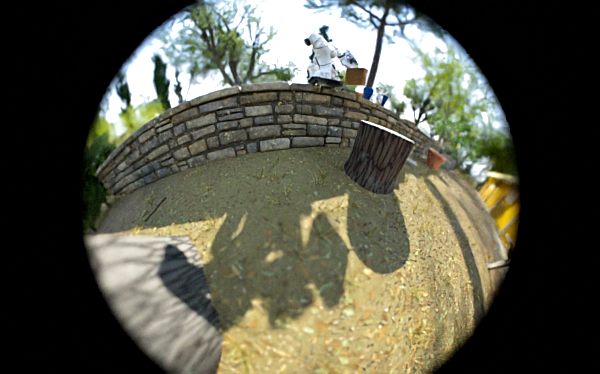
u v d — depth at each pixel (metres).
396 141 0.483
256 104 0.790
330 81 0.666
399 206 0.662
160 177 0.765
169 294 0.107
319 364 0.114
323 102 0.922
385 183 0.703
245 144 1.040
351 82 0.696
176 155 0.748
